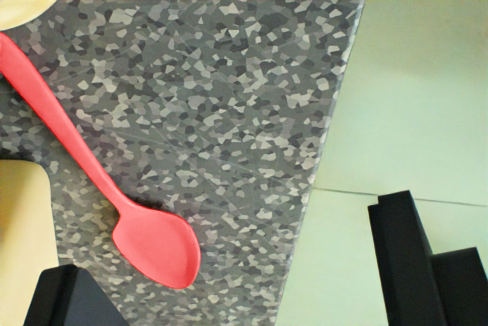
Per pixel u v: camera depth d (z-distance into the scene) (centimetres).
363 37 124.8
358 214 150.0
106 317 15.3
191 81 31.3
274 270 38.4
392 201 13.2
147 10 29.3
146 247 36.9
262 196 35.2
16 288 31.3
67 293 14.4
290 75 30.9
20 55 30.4
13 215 31.5
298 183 34.6
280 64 30.6
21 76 30.9
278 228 36.5
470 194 145.2
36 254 34.3
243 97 31.7
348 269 160.1
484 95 130.9
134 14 29.5
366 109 133.8
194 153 33.7
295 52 30.2
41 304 14.2
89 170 33.3
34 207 32.8
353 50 126.4
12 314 31.1
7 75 30.9
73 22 29.8
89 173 33.4
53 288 14.4
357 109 133.9
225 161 33.9
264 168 34.1
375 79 129.8
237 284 39.2
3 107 32.6
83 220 36.8
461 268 12.6
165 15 29.4
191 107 32.1
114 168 34.5
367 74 129.2
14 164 33.9
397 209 13.0
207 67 30.8
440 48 125.5
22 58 30.4
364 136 137.6
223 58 30.5
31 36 30.3
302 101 31.7
